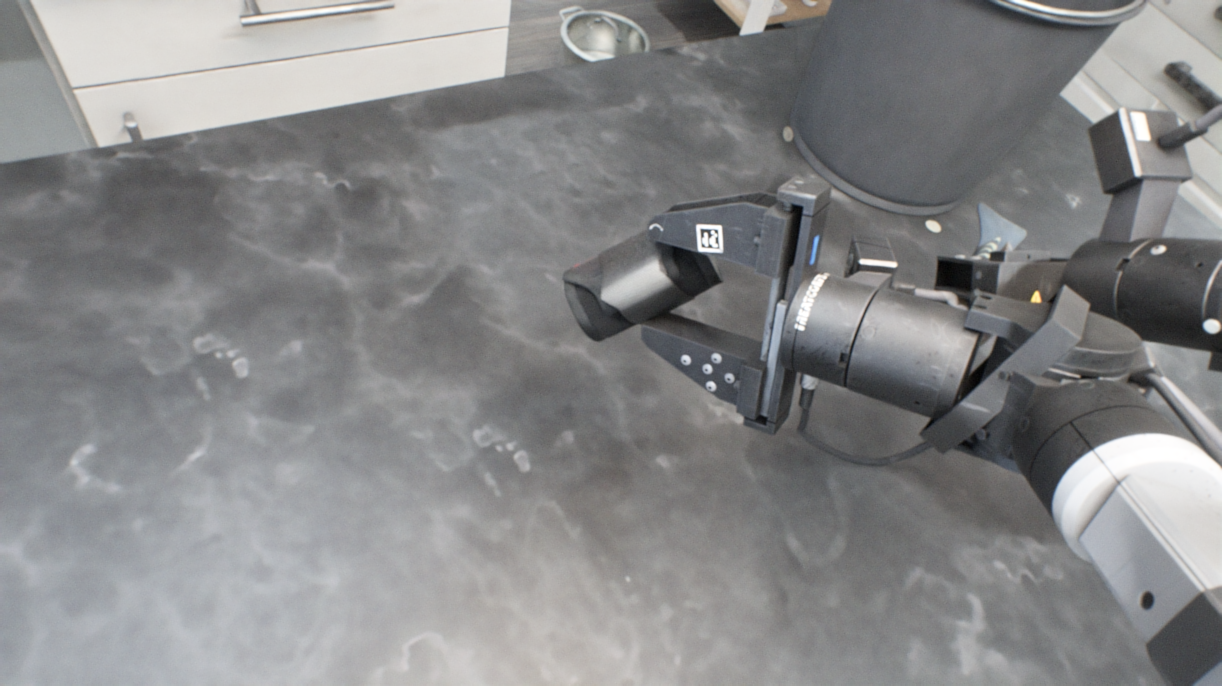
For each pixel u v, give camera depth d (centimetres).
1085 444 29.4
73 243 65.7
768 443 68.6
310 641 51.9
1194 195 168.1
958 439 37.8
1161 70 168.1
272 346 64.0
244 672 50.1
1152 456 27.6
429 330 68.0
